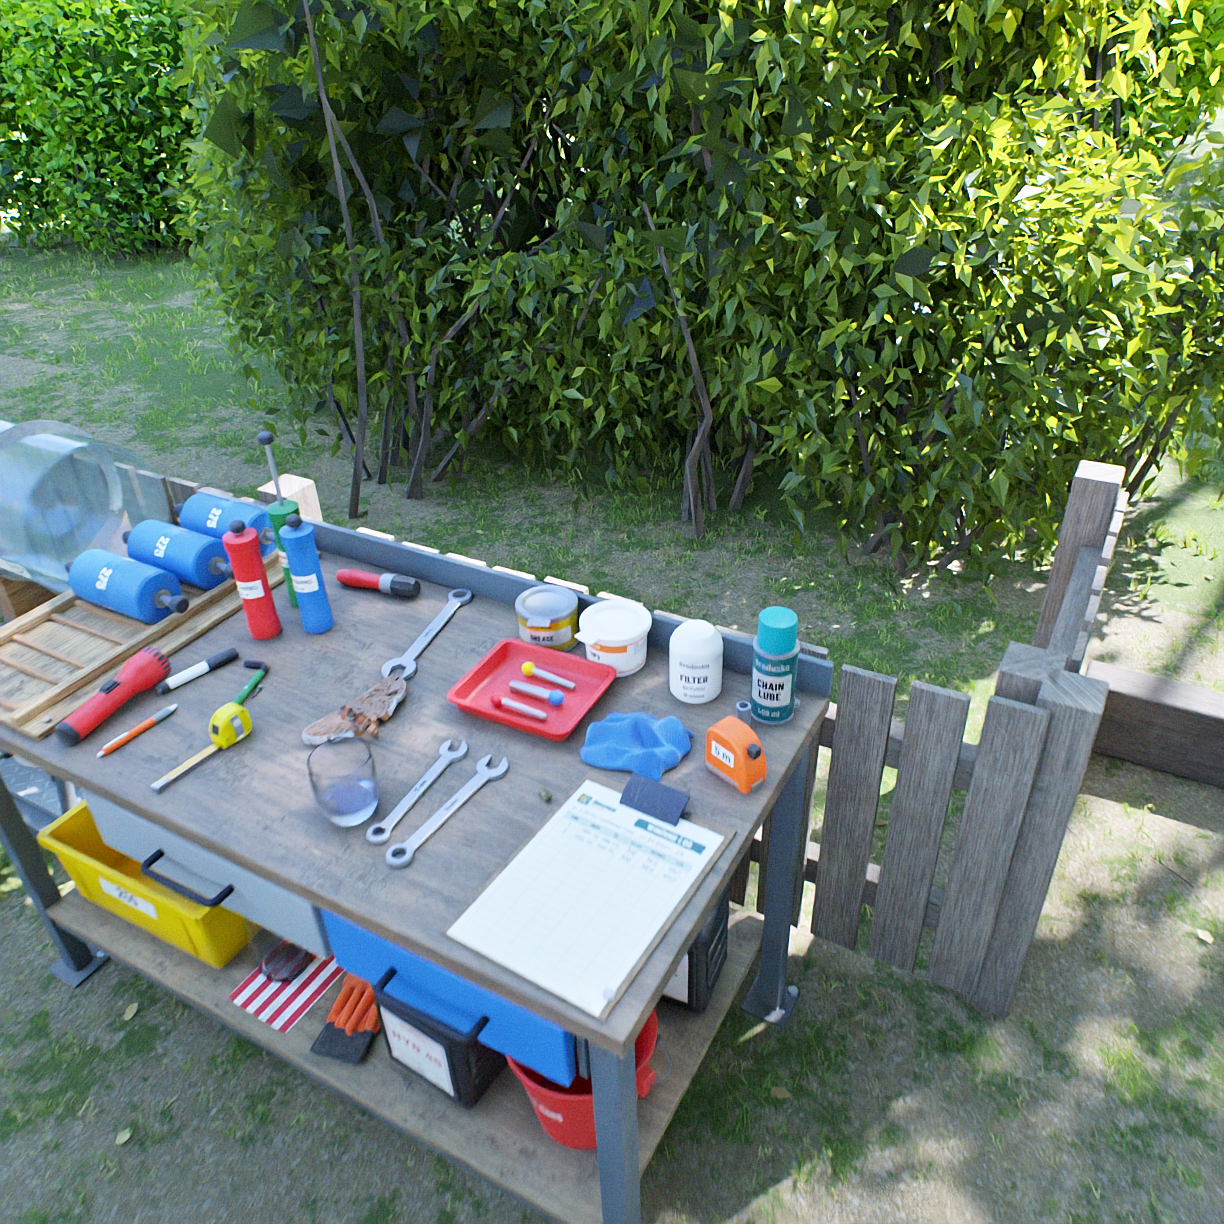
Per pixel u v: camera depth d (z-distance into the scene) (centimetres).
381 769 140.6
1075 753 150.1
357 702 151.2
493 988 112.2
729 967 174.3
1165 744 234.4
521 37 403.2
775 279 270.4
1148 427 334.4
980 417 256.1
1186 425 310.3
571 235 332.8
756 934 179.9
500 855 126.2
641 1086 136.8
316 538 192.7
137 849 145.2
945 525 278.4
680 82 244.9
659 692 152.8
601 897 119.3
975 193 230.5
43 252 729.8
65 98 658.7
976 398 248.6
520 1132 151.2
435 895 121.2
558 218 337.4
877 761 167.4
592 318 313.3
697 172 347.8
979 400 248.1
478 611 173.7
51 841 182.5
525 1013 111.5
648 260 297.0
